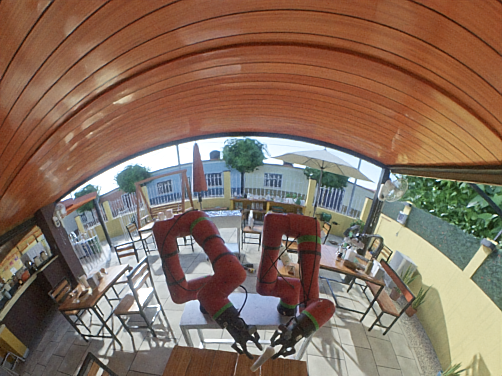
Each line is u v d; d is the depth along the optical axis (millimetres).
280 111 417
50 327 2269
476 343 958
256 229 2943
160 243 659
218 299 631
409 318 2321
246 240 3621
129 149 827
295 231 644
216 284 589
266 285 950
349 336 1991
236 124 707
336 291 2524
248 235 3848
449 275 1316
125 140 580
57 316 2437
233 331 676
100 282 1526
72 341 2010
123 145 665
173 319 2130
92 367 822
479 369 903
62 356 1860
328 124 447
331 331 2026
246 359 943
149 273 1590
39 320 2349
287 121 558
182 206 3671
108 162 951
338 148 846
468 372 1116
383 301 1761
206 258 3062
